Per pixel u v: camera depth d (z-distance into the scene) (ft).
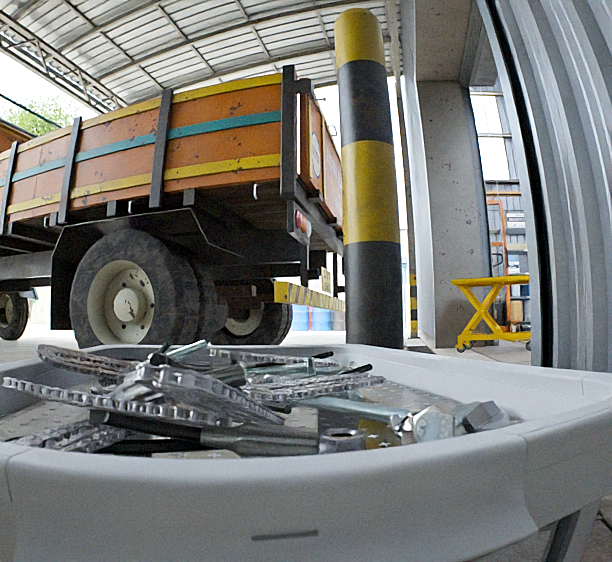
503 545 0.284
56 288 6.843
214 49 19.093
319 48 19.845
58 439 0.540
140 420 0.620
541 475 0.347
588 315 2.151
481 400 0.976
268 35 18.549
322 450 0.597
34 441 0.475
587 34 1.598
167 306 6.142
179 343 6.196
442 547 0.287
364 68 2.632
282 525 0.285
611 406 0.389
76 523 0.250
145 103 6.485
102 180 6.571
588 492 0.362
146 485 0.269
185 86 21.381
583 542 0.451
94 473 0.266
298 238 6.335
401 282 2.605
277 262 7.928
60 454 0.301
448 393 1.144
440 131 14.006
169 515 0.268
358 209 2.568
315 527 0.289
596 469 0.366
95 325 6.538
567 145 2.268
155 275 6.237
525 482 0.342
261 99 6.036
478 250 13.422
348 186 2.633
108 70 18.611
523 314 23.777
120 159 6.522
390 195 2.579
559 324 2.698
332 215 8.273
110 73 18.492
